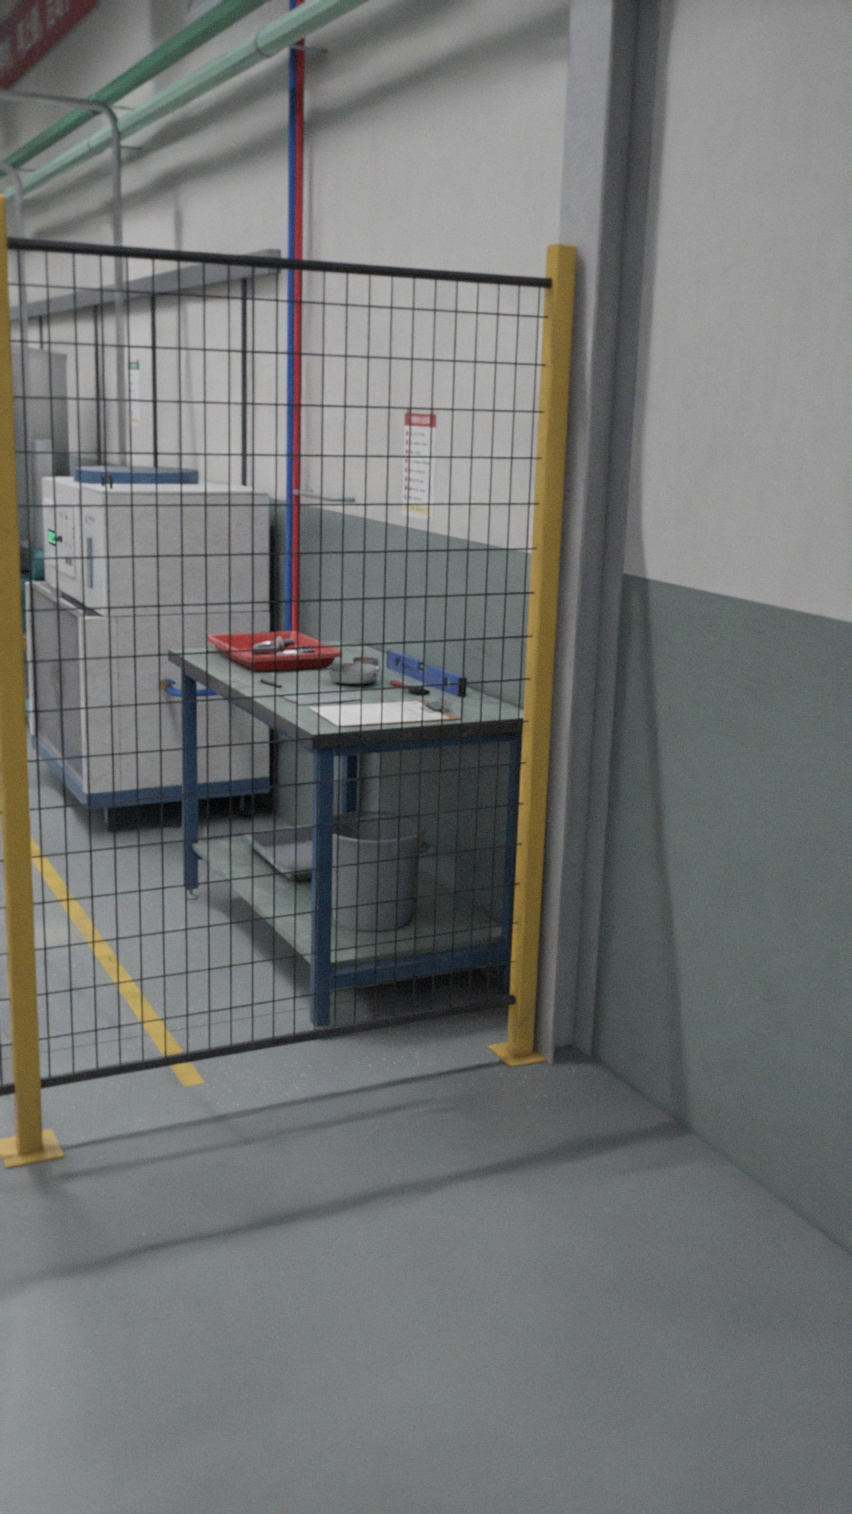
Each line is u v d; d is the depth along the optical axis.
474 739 3.562
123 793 5.117
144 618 4.998
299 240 4.657
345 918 3.801
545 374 3.112
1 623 2.703
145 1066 3.073
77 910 4.402
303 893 4.063
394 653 4.124
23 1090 2.948
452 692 3.824
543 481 3.157
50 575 5.700
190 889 4.527
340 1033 3.273
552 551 3.199
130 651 5.004
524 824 3.362
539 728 3.296
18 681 2.744
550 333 3.080
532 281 3.034
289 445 4.881
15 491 2.658
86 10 6.994
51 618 5.819
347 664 3.996
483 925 3.859
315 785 3.418
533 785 3.327
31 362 7.009
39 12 7.894
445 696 3.800
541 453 3.154
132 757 5.099
